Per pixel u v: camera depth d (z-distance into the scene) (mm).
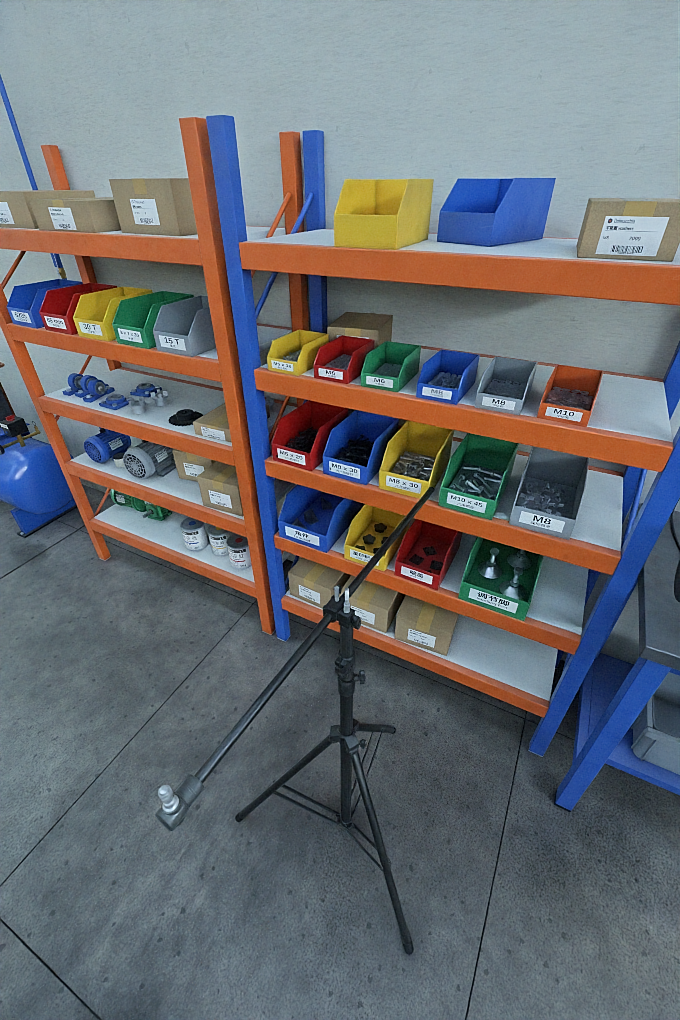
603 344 1281
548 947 1224
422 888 1328
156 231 1282
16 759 1630
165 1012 1131
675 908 1289
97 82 1564
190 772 1592
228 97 1396
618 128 1045
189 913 1284
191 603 2232
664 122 1007
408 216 998
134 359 1524
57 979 1179
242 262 1148
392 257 976
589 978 1176
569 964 1197
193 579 2367
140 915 1281
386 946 1227
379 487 1346
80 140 1715
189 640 2051
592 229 837
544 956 1210
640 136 1036
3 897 1315
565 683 1391
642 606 1104
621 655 1804
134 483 1972
